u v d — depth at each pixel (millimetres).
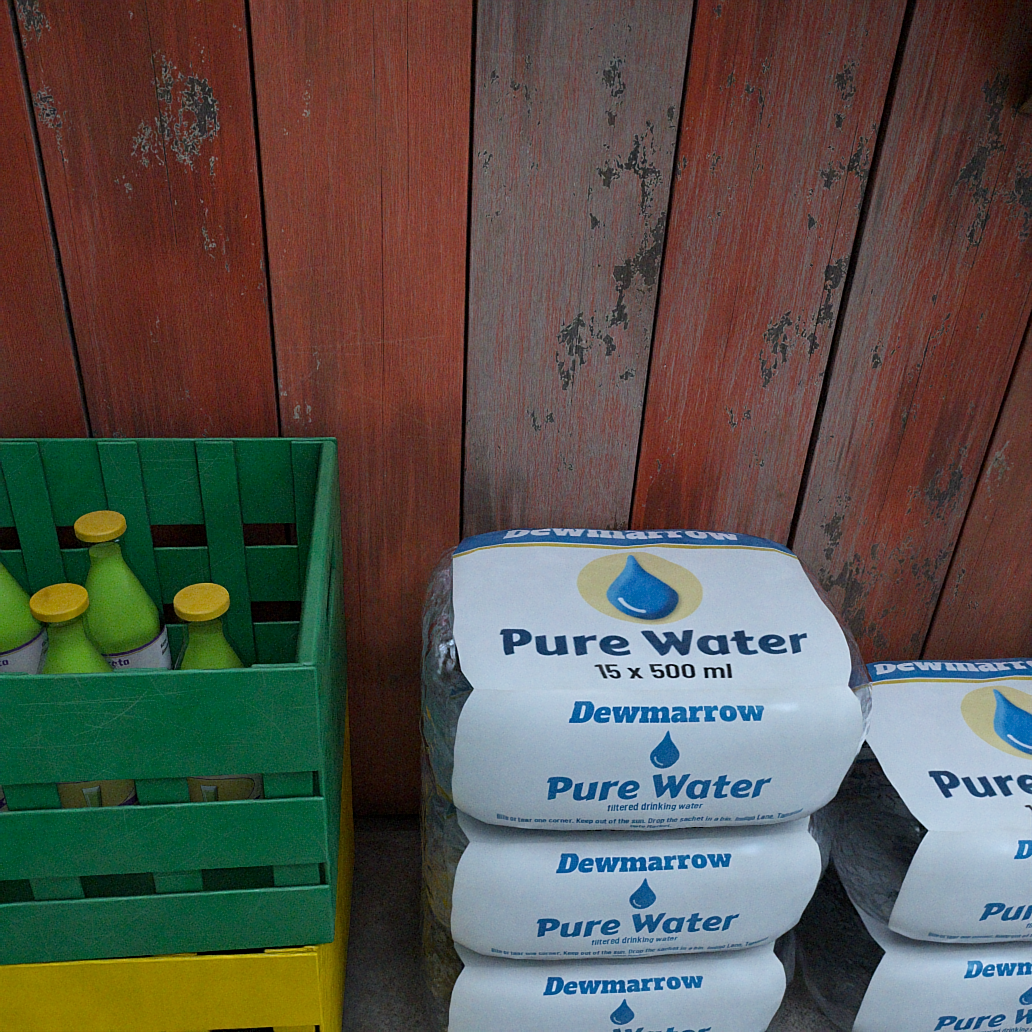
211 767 540
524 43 645
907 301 759
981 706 796
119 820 552
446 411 773
